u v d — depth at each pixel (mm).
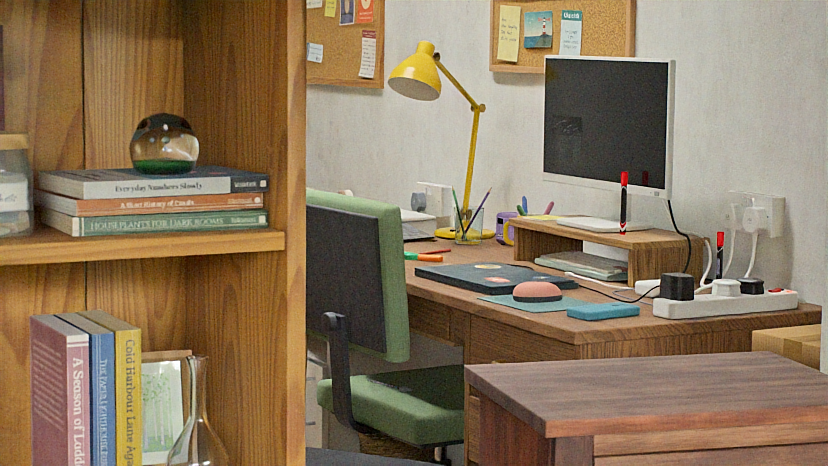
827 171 3380
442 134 4770
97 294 1901
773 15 3501
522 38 4344
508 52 4399
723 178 3672
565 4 4160
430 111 4825
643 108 3627
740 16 3595
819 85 3389
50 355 1667
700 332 3179
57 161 1863
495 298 3393
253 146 1752
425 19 4826
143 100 1901
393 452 4249
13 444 1875
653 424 2292
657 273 3588
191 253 1645
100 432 1638
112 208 1635
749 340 3256
